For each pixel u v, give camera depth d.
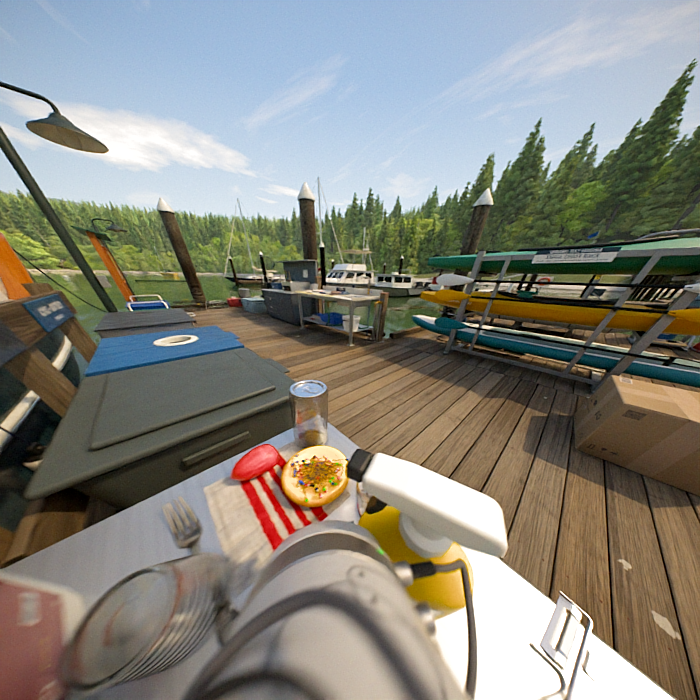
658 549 0.823
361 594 0.068
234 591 0.214
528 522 0.904
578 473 1.140
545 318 2.050
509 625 0.197
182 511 0.275
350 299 2.700
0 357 0.438
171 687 0.164
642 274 1.507
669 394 1.166
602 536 0.861
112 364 0.776
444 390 1.946
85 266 1.589
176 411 0.497
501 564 0.239
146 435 0.445
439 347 3.140
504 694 0.164
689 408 1.039
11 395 1.159
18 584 0.163
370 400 1.763
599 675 0.172
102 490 0.409
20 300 0.619
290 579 0.078
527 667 0.176
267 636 0.056
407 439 1.349
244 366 0.745
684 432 0.976
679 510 0.966
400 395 1.847
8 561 0.304
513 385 2.068
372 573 0.082
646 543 0.841
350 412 1.603
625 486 1.073
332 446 0.398
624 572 0.756
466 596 0.112
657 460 1.073
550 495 1.019
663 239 1.537
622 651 0.594
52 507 0.392
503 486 1.058
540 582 0.726
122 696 0.160
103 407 0.505
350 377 2.153
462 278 2.320
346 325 3.053
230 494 0.307
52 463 0.376
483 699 0.162
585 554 0.803
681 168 44.838
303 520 0.276
